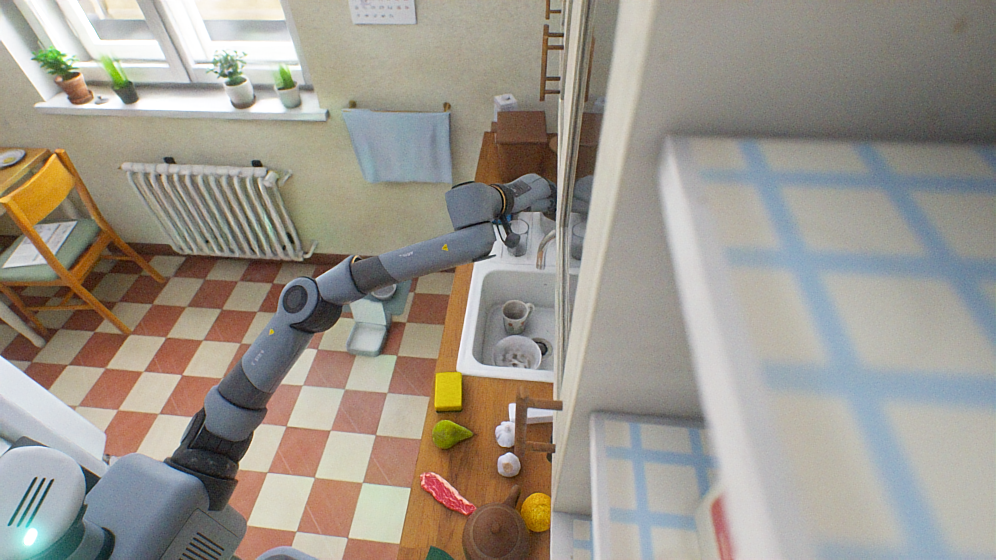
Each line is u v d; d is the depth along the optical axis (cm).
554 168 190.4
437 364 132.3
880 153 17.9
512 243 83.1
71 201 273.0
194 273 285.4
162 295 274.6
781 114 18.4
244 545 186.0
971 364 11.9
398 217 253.1
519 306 155.6
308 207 255.4
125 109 218.8
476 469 112.8
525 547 94.4
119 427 221.0
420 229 257.5
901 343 12.4
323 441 212.8
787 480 10.3
